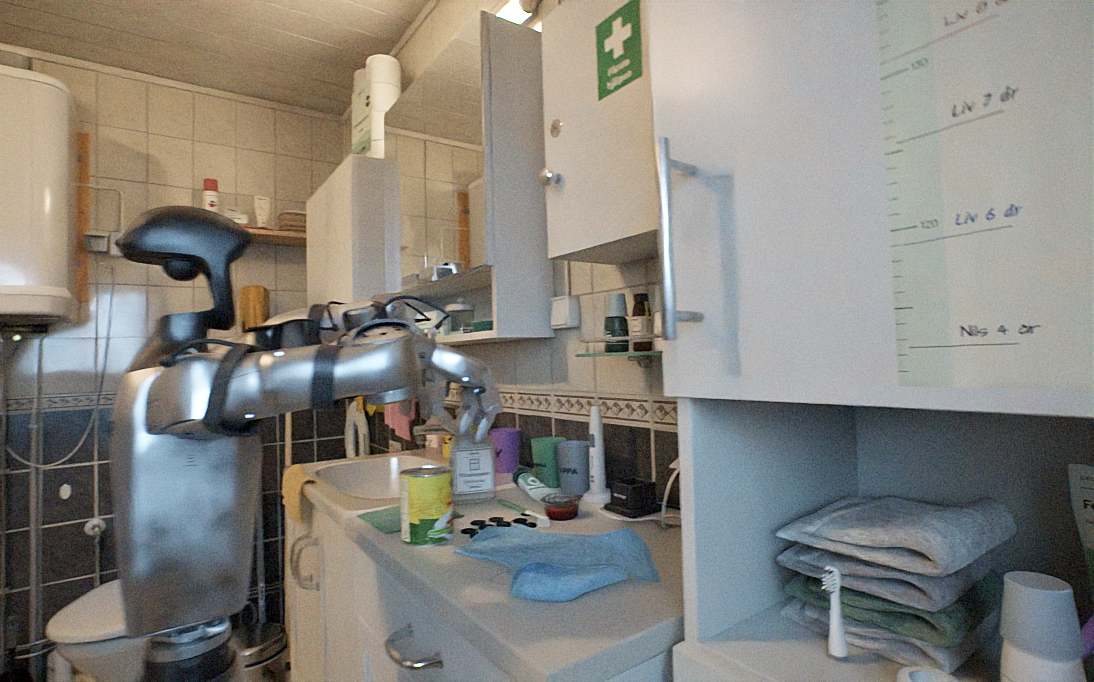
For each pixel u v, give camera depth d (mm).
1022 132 297
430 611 700
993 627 497
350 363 544
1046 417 545
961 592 450
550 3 1253
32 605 1893
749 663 468
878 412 674
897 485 657
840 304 379
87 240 2006
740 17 441
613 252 945
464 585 652
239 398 531
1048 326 289
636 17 804
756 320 433
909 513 536
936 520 458
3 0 1702
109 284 2071
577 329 1180
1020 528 563
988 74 309
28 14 1776
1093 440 518
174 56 2049
